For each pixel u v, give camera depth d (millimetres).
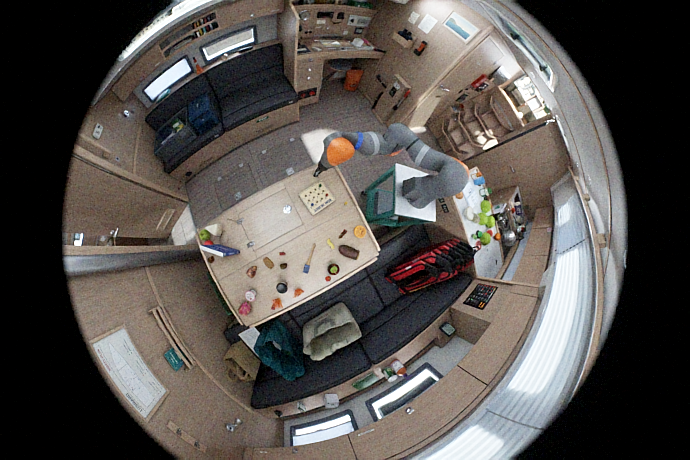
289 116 1561
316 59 1049
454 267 1030
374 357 896
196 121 852
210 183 1456
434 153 747
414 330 965
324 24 807
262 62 970
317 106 1806
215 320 1034
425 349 1086
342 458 218
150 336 305
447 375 514
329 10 608
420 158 784
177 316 628
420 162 801
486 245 1155
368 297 1321
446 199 1105
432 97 1291
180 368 375
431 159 759
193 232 1375
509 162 1514
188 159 1104
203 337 765
